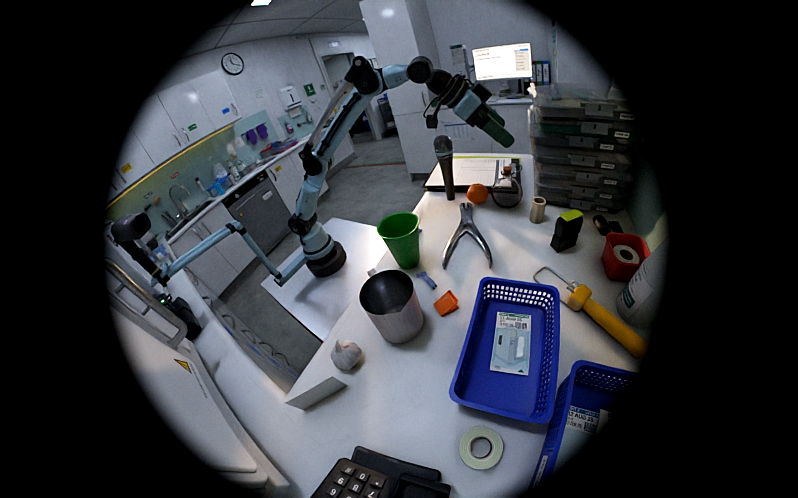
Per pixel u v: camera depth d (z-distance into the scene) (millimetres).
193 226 1631
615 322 226
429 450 220
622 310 240
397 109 2104
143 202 1511
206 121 1673
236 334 729
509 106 1566
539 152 458
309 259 779
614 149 315
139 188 1453
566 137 359
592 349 236
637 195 330
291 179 2491
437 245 501
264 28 1818
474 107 339
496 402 240
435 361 314
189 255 452
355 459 221
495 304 350
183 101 1422
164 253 1203
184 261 439
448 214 574
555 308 259
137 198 1453
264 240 2321
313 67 2899
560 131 347
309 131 3166
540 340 278
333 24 2598
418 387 291
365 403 291
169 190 1667
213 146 2038
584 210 434
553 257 377
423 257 486
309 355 1339
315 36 2708
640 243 268
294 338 1472
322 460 234
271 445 259
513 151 1830
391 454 227
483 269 414
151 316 325
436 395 275
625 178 345
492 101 1605
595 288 298
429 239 524
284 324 1595
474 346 309
